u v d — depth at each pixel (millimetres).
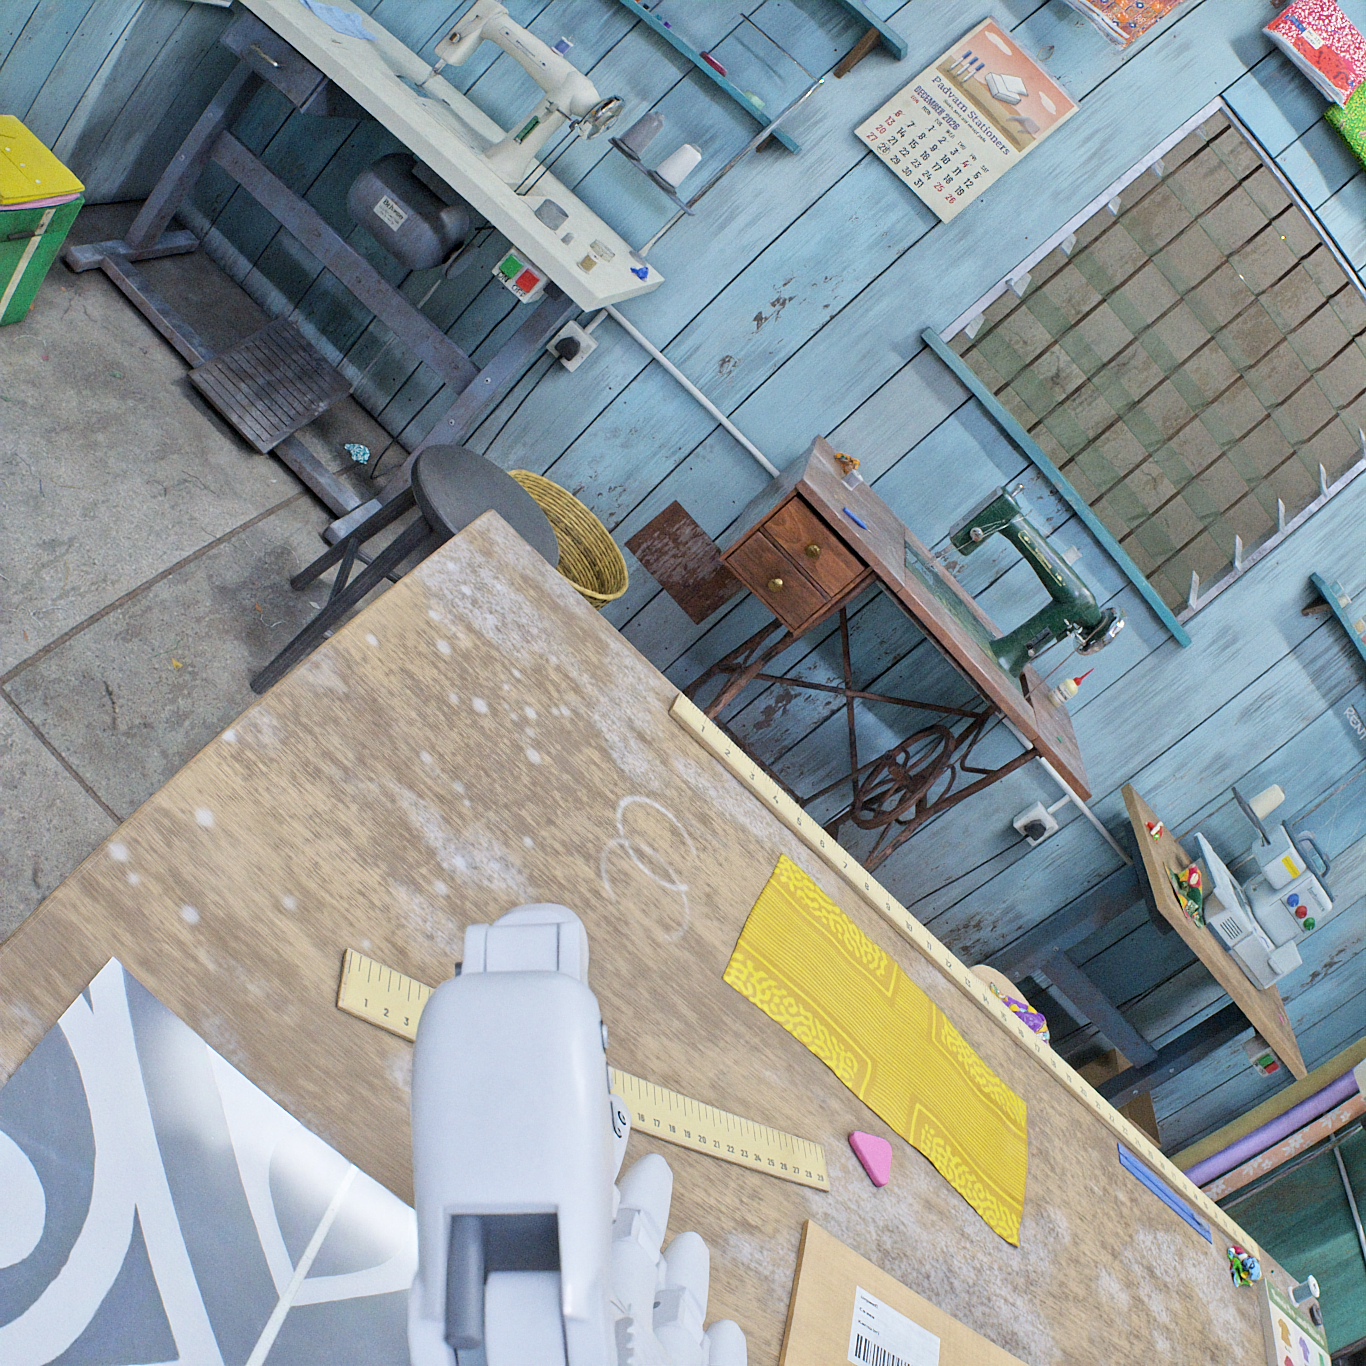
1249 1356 790
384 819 486
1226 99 1842
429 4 2007
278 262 2330
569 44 1734
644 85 2049
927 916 2835
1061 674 2483
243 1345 266
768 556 2011
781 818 785
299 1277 301
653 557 2520
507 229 1693
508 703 624
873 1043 681
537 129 1795
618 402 2375
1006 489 2092
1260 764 2492
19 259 1481
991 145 1984
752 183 2116
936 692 2554
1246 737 2468
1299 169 1873
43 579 1402
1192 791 2555
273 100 2144
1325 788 2485
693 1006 571
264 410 2010
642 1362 108
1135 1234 782
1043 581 2133
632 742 702
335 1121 360
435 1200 85
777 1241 490
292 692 490
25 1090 266
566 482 2476
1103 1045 2944
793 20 1939
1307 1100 2822
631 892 597
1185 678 2434
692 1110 509
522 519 1727
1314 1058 2868
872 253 2145
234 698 1603
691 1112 507
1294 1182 2744
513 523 1696
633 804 656
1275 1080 2924
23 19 1278
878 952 765
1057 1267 660
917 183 2048
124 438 1733
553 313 1972
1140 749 2532
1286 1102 2797
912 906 2828
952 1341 520
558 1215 86
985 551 2389
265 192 1975
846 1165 573
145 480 1720
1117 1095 2609
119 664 1444
